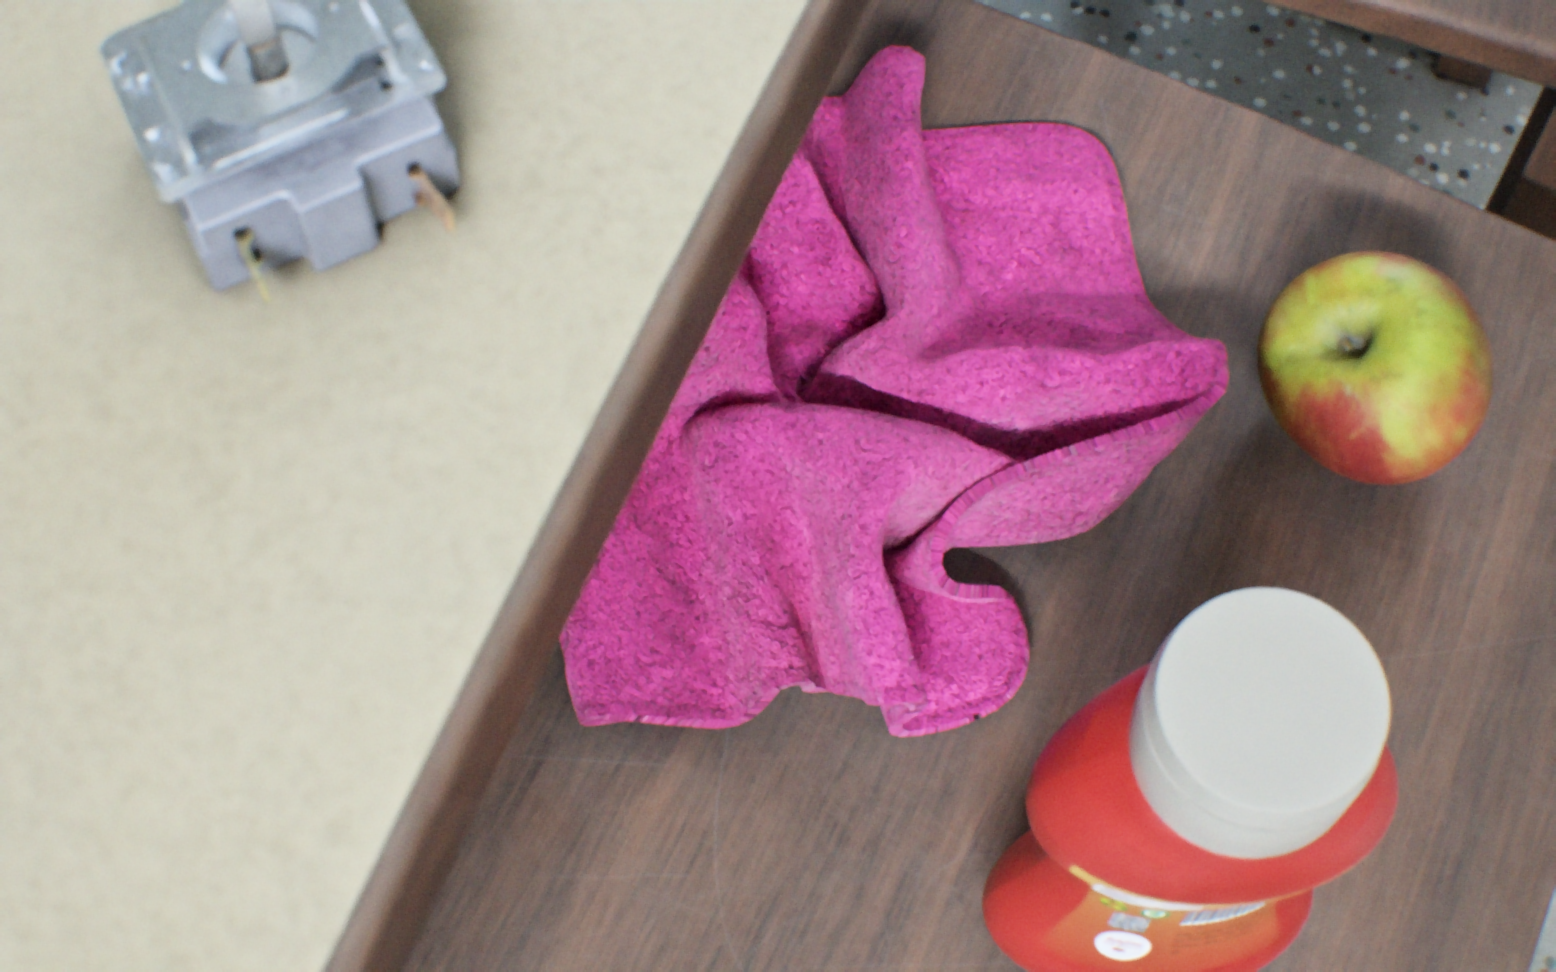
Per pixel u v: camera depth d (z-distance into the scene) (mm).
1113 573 635
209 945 267
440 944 582
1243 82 1279
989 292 675
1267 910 520
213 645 287
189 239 319
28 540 295
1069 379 615
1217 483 650
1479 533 642
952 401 619
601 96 332
